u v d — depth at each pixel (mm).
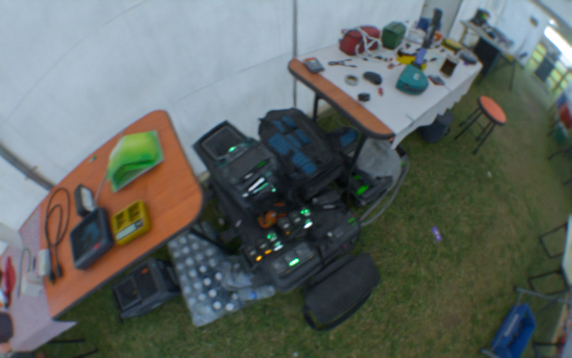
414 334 903
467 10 1669
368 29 832
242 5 668
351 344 916
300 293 1072
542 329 607
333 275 872
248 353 902
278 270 740
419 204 1295
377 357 861
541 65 2616
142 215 505
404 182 1386
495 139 1600
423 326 919
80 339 756
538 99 2235
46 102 398
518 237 1089
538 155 1507
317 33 1002
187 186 578
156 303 934
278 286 840
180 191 571
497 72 2407
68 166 630
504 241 1100
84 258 421
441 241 1164
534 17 1723
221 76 891
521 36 2483
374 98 744
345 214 934
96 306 954
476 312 894
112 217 501
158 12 502
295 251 778
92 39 405
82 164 641
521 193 1280
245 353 906
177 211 541
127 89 638
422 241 1176
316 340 926
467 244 1125
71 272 429
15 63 203
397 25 896
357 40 823
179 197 562
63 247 467
